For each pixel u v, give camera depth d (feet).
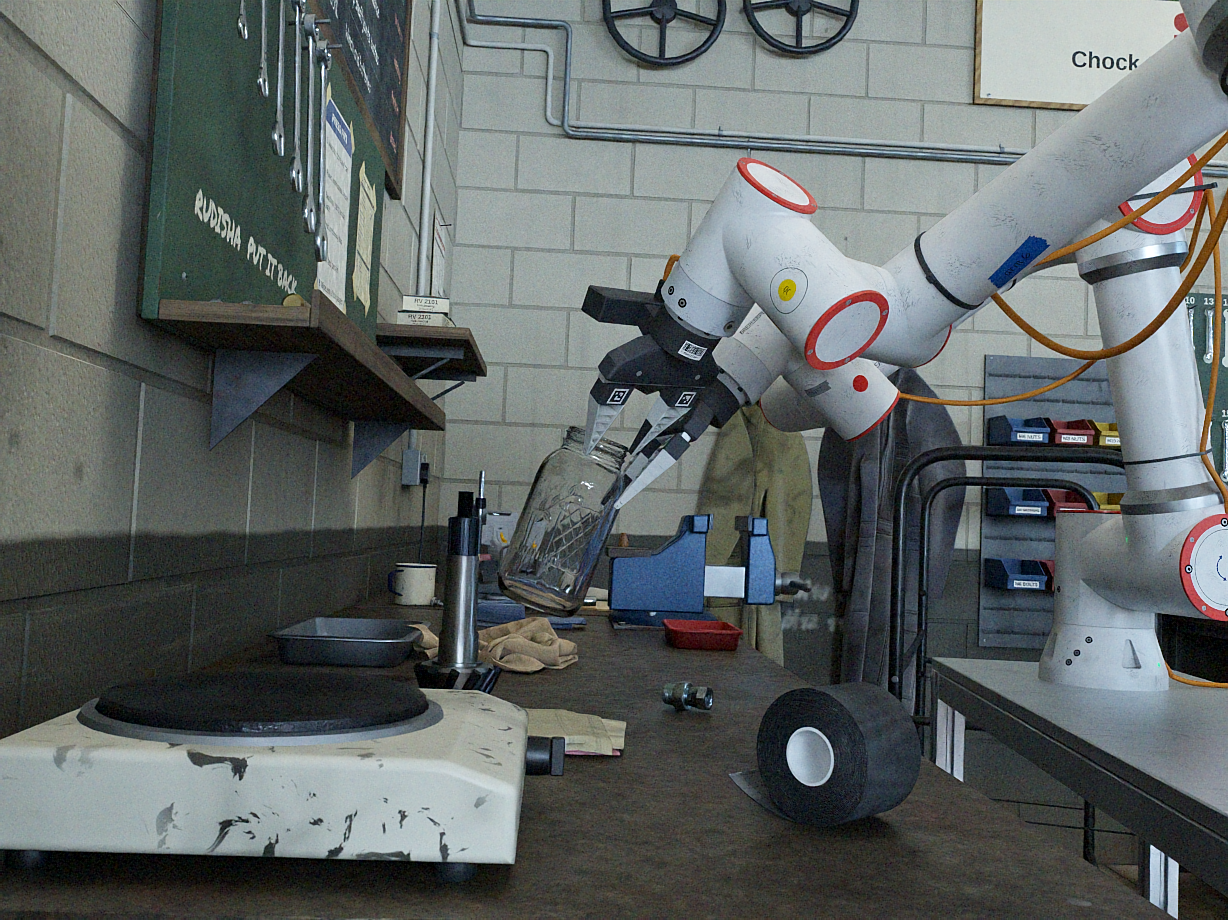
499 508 12.715
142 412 3.545
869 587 12.365
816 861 2.081
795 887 1.924
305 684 2.316
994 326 13.119
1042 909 1.865
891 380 12.809
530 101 12.978
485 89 12.958
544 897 1.816
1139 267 4.129
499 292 12.841
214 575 4.408
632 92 13.049
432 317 7.629
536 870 1.954
